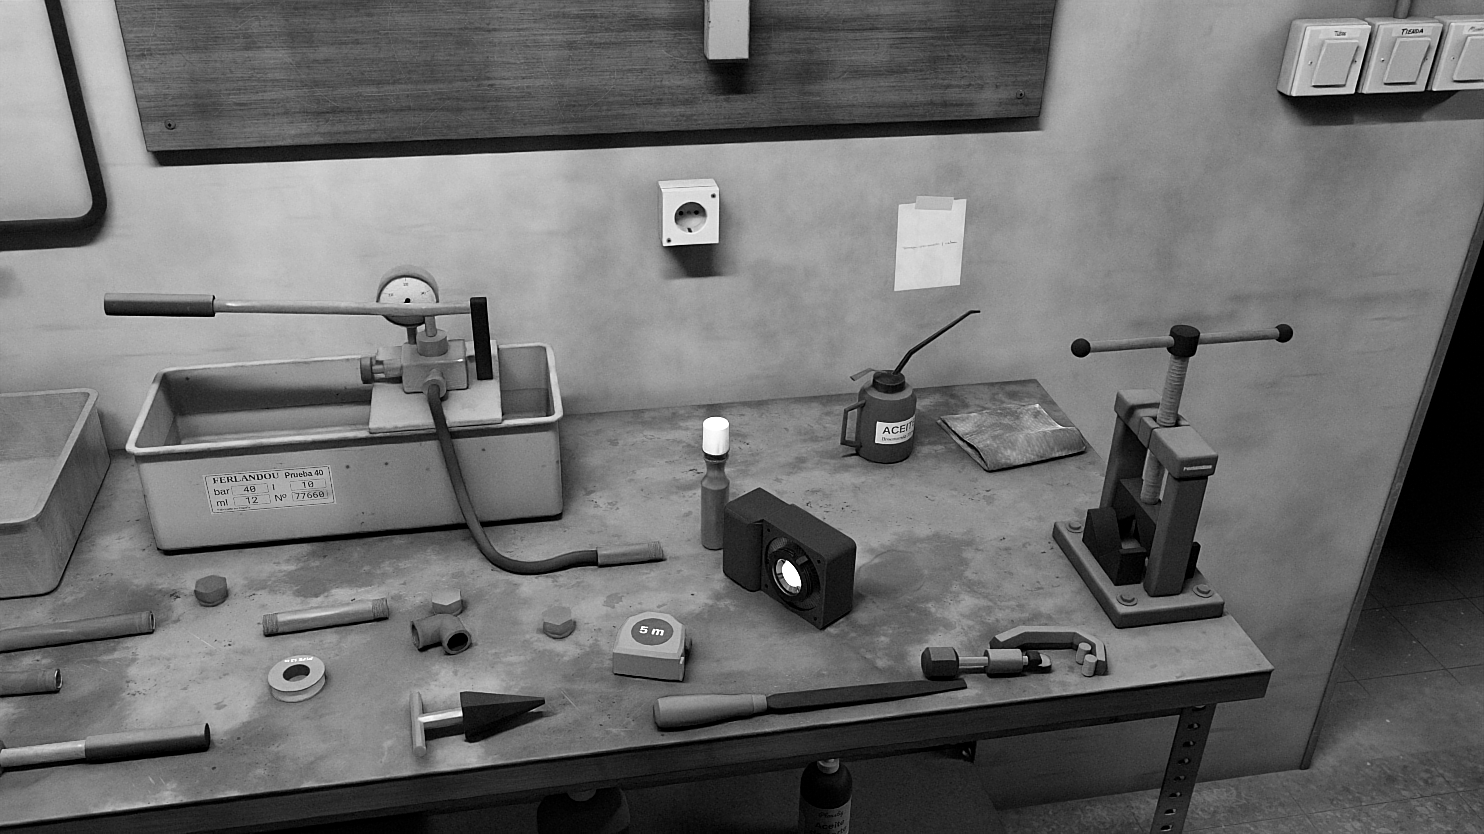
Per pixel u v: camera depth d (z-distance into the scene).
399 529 1.438
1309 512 2.030
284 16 1.366
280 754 1.151
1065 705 1.250
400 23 1.392
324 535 1.422
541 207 1.542
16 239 1.444
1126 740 2.214
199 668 1.247
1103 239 1.712
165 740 1.137
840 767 1.846
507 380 1.567
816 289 1.668
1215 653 1.297
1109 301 1.762
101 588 1.352
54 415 1.521
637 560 1.402
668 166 1.547
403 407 1.398
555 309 1.612
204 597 1.322
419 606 1.336
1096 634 1.319
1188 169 1.684
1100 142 1.641
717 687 1.239
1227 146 1.678
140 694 1.214
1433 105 1.707
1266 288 1.801
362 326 1.574
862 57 1.508
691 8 1.443
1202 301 1.792
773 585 1.337
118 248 1.471
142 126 1.394
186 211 1.465
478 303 1.408
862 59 1.509
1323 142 1.703
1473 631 2.696
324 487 1.391
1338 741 2.406
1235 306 1.807
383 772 1.134
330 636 1.292
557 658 1.270
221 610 1.324
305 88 1.406
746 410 1.707
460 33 1.409
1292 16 1.605
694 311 1.650
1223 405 1.891
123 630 1.277
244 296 1.527
